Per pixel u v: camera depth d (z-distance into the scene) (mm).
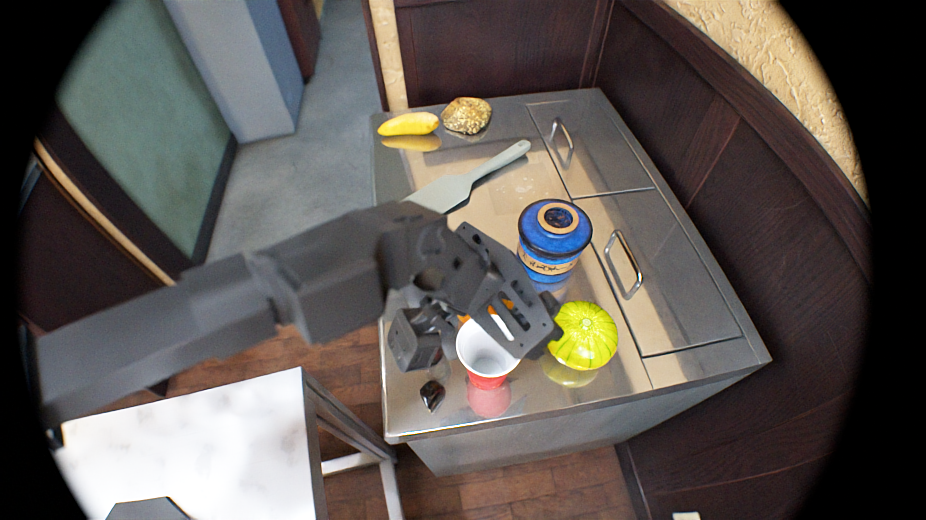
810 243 444
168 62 1536
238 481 441
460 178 740
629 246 642
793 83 422
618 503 1088
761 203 521
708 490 717
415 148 821
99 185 1087
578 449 1033
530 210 577
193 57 1731
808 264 451
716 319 556
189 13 1554
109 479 438
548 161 775
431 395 497
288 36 2238
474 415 505
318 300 180
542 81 988
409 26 824
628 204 695
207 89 1885
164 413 491
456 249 253
